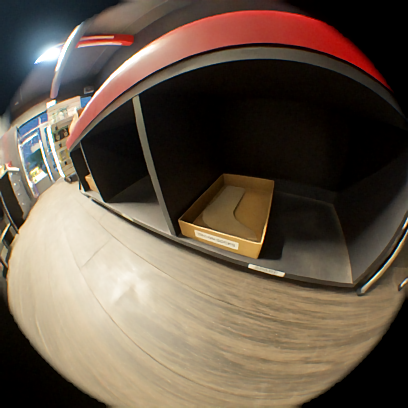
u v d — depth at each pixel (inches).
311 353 3.27
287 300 7.90
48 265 10.83
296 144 11.62
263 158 14.61
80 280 10.18
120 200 18.99
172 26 35.01
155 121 7.03
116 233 16.79
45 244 14.85
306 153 11.51
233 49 2.48
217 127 14.23
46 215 26.66
